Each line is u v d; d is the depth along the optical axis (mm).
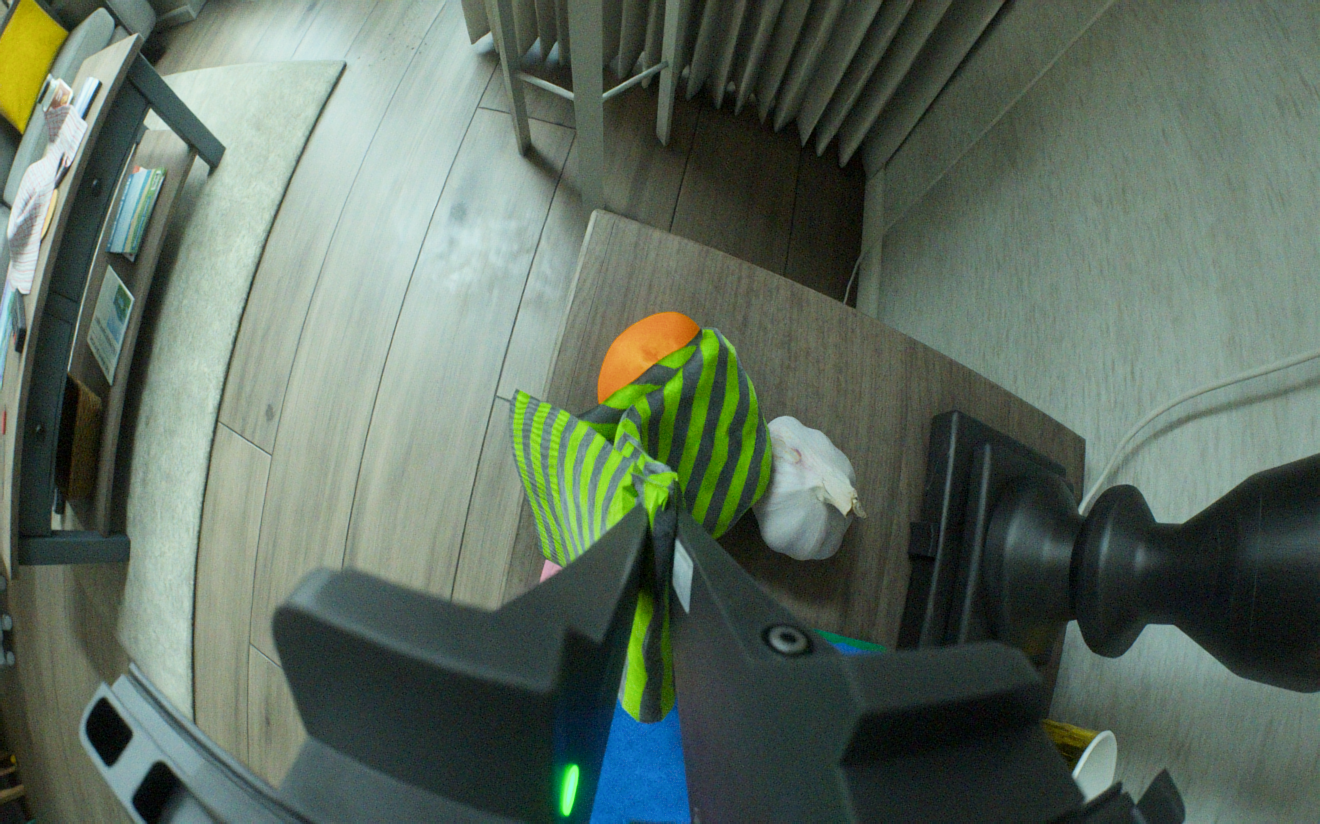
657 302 241
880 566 238
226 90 756
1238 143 111
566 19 774
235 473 677
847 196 912
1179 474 185
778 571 231
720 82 817
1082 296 320
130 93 366
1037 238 395
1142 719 164
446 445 751
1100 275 295
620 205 844
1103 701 208
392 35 843
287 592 668
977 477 214
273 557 672
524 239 814
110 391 525
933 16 520
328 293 753
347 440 726
